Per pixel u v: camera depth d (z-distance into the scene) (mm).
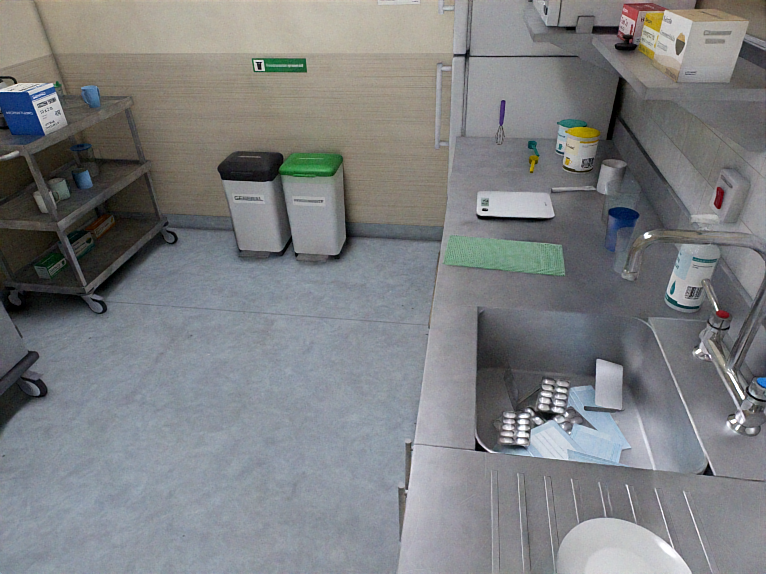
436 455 847
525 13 1755
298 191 2879
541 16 1547
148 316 2700
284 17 2687
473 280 1265
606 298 1189
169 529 1724
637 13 1201
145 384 2288
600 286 1229
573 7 1394
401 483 894
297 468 1906
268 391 2232
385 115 2887
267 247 3128
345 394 2205
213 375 2323
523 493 784
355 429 2049
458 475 815
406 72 2745
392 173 3069
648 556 695
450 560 706
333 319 2635
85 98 2897
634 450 1065
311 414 2119
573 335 1184
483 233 1458
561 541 723
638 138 1769
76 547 1681
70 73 3031
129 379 2317
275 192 2952
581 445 1059
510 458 838
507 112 2085
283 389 2240
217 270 3053
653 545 702
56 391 2267
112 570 1617
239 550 1658
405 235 3281
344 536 1687
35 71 2875
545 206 1547
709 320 987
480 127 2134
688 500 767
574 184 1716
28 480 1896
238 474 1892
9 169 2752
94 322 2670
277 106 2952
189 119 3076
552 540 723
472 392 960
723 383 961
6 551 1677
